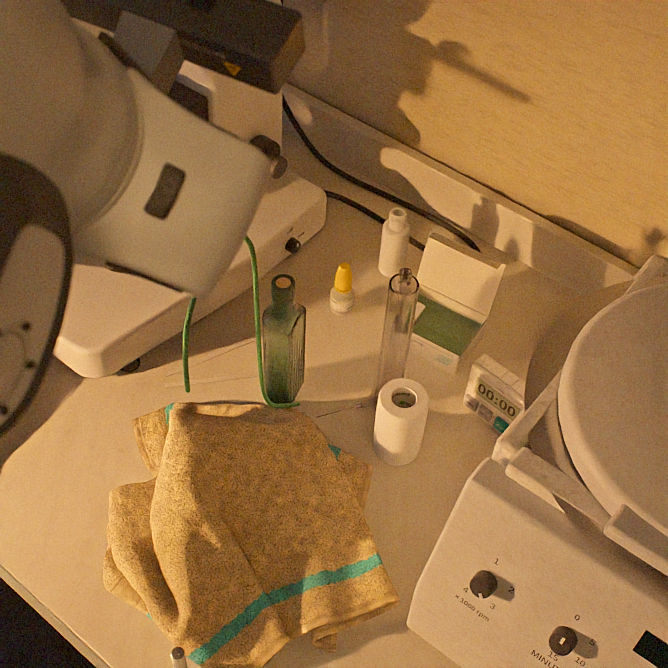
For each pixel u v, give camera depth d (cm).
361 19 100.9
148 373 91.9
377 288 100.7
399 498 84.1
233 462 80.1
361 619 76.0
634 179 90.4
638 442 63.7
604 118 88.5
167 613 73.0
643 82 83.6
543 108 92.4
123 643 74.2
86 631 74.7
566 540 62.4
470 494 65.4
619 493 61.2
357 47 103.7
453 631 70.2
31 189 28.7
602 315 71.4
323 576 77.1
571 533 62.7
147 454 85.1
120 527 76.6
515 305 100.0
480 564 66.4
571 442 64.9
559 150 94.2
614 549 61.0
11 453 85.2
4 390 30.0
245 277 96.8
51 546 79.4
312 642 74.2
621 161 90.1
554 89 90.3
